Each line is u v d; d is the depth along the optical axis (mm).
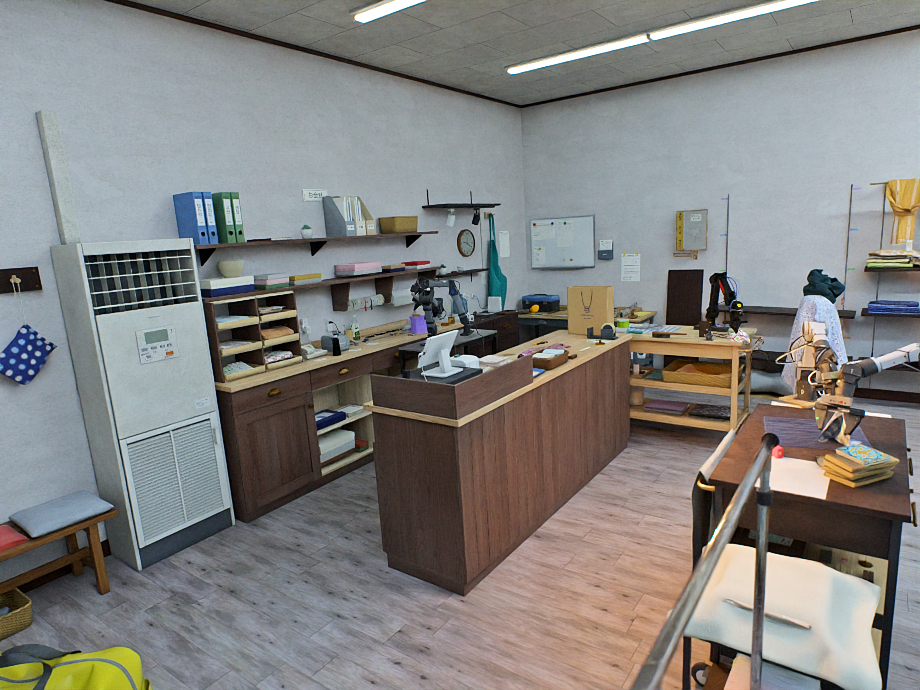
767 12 4105
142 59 3352
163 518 3276
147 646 2579
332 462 4311
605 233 6446
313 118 4361
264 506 3753
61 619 2809
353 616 2697
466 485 2696
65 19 3032
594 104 6237
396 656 2424
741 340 4054
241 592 2937
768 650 1486
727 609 1586
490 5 3661
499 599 2754
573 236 6661
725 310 5533
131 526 3134
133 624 2737
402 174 5193
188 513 3382
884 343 5152
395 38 4166
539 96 6316
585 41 4505
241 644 2555
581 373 3662
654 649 705
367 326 4967
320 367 4007
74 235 3066
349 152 4671
